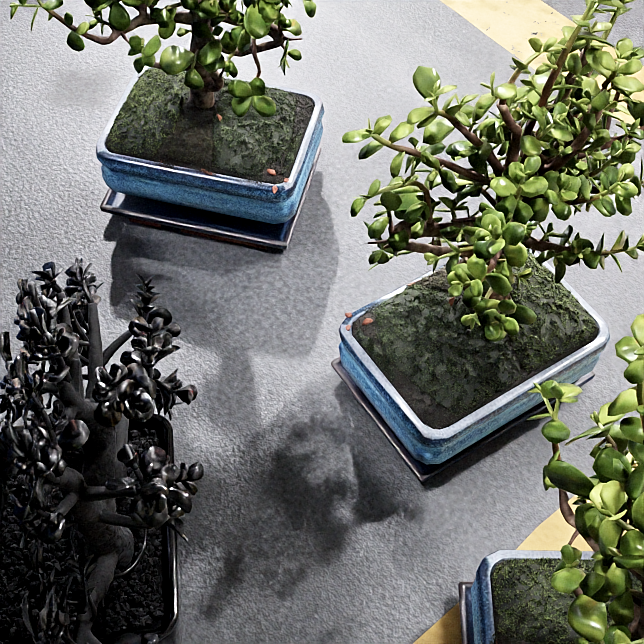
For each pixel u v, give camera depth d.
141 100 0.811
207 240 0.846
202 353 0.779
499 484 0.718
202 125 0.787
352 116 0.937
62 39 0.994
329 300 0.811
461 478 0.720
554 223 0.864
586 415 0.753
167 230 0.851
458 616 0.661
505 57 0.991
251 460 0.726
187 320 0.797
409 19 1.022
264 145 0.788
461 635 0.639
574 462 0.730
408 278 0.826
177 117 0.792
